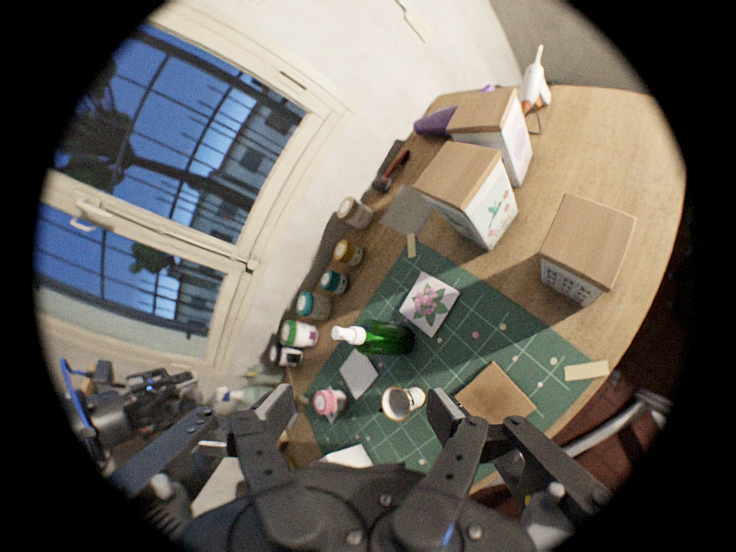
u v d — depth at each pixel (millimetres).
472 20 418
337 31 335
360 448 342
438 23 400
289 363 601
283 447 553
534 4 265
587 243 128
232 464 840
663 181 101
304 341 569
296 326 566
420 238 435
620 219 105
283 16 260
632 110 125
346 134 517
